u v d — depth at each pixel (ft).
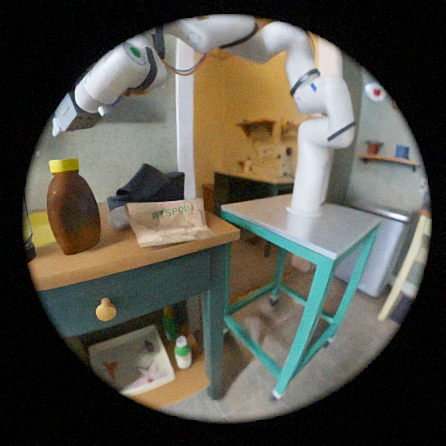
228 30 1.062
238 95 7.527
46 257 0.779
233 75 7.532
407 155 3.370
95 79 0.809
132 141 1.784
